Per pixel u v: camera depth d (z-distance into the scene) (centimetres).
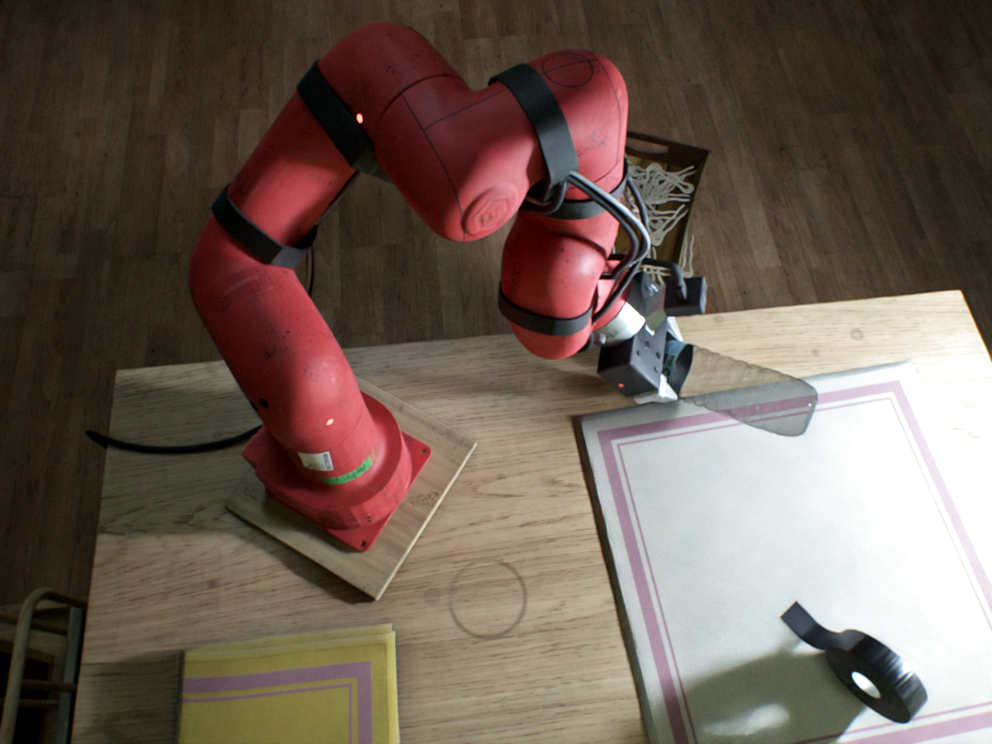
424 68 47.5
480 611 73.7
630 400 83.5
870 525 77.8
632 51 223.9
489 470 79.8
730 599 74.4
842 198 201.6
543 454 80.7
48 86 214.7
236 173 202.5
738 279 190.2
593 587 74.8
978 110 215.6
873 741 69.2
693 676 71.3
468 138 45.0
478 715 69.7
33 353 178.7
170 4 229.7
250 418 82.0
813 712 70.1
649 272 188.0
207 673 69.2
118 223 195.0
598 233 57.8
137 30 224.7
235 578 74.7
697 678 71.2
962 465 80.8
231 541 76.3
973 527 77.8
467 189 45.1
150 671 71.0
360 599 74.0
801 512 78.2
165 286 187.1
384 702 68.2
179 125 209.3
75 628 113.7
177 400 82.8
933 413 83.2
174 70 218.1
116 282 187.4
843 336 87.3
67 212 196.2
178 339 180.8
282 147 52.5
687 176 202.5
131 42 222.6
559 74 46.5
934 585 75.2
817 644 71.5
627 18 229.9
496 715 69.7
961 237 196.6
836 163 206.7
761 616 73.7
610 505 78.3
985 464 80.9
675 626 73.2
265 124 209.9
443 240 194.1
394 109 46.7
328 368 54.1
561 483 79.3
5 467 166.7
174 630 72.6
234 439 80.0
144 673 70.9
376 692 68.6
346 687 68.7
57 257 190.3
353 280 188.6
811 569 75.7
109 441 79.9
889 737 69.3
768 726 69.6
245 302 54.4
